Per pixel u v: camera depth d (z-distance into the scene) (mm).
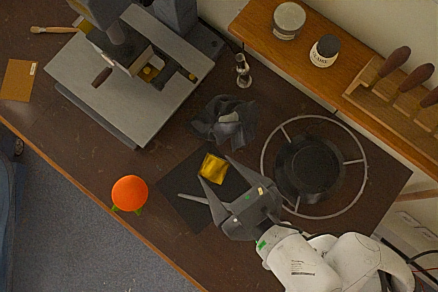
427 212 1298
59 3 1241
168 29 1110
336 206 1098
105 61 1088
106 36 945
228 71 1189
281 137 1143
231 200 1098
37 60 1197
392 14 680
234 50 1204
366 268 577
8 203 1789
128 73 978
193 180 1110
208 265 1063
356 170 1121
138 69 995
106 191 1108
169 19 1079
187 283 1888
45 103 1167
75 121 1154
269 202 608
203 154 1127
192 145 1138
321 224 1087
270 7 813
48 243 1930
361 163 1125
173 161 1127
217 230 1084
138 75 1033
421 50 703
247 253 1070
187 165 1120
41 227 1947
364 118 760
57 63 1087
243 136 1060
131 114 1054
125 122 1049
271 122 1153
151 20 1116
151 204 1100
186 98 1075
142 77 1032
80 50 1096
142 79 1030
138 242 1930
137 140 1038
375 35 757
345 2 737
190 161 1123
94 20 750
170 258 1067
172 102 1062
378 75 677
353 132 1146
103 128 1149
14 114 1159
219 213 691
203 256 1068
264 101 1167
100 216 1959
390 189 1108
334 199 1102
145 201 1102
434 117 672
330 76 779
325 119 1148
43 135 1145
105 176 1118
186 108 1163
